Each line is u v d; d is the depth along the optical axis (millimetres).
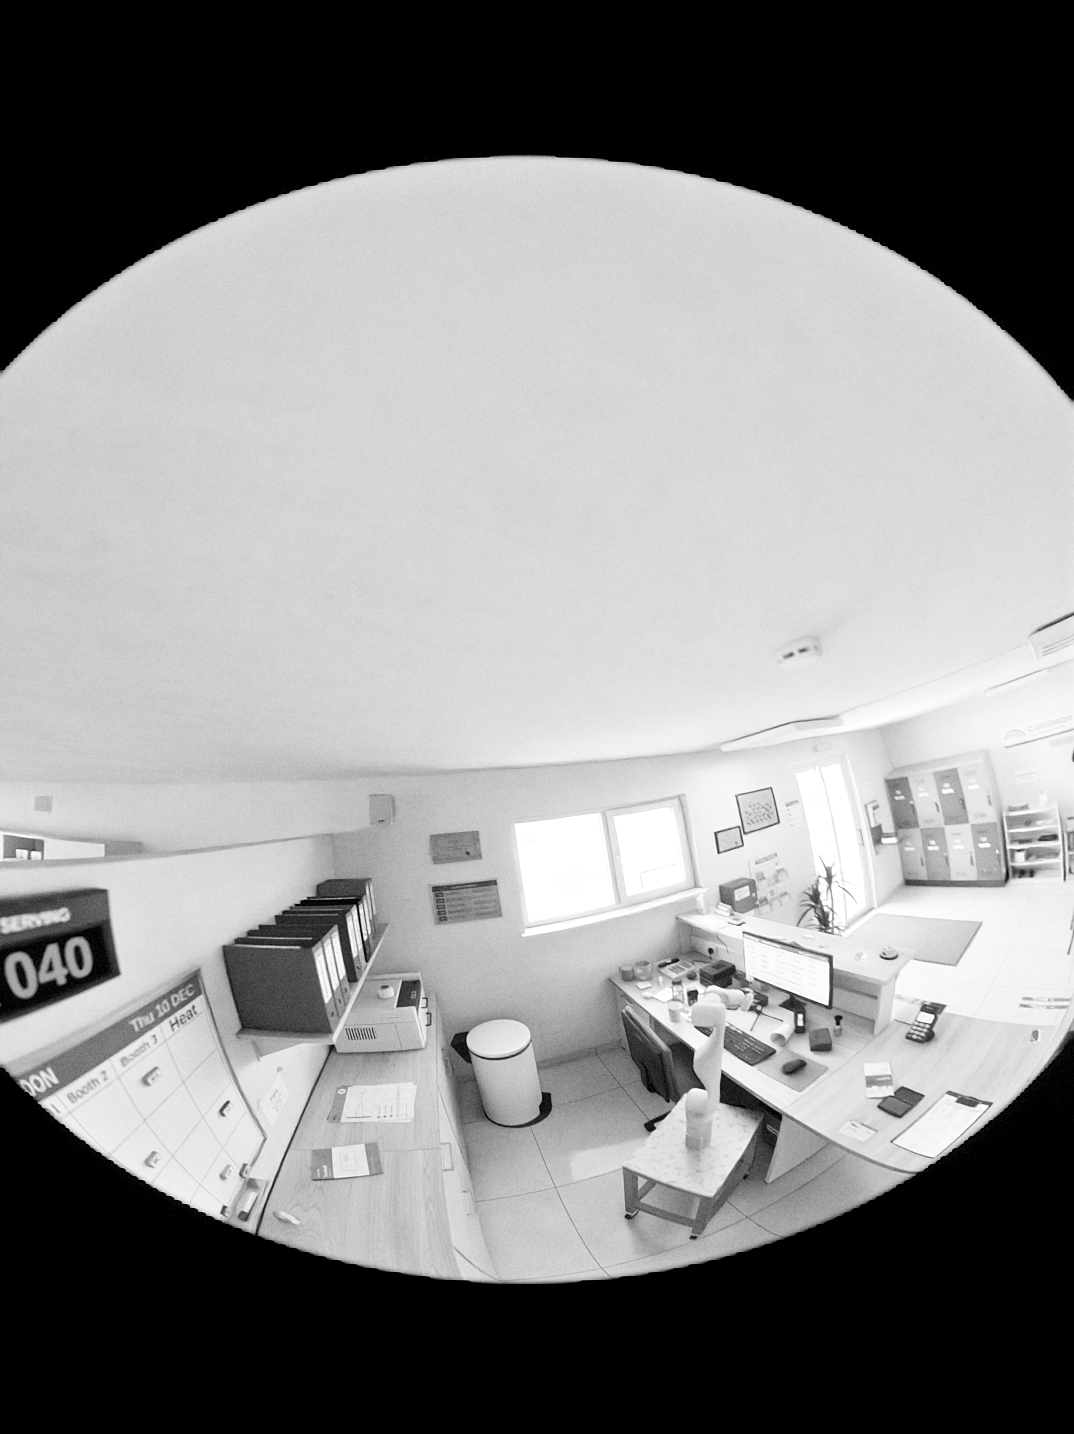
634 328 106
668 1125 590
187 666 420
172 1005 367
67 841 1050
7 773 946
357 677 571
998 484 136
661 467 221
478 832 2006
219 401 109
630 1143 732
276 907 1003
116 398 69
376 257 50
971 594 371
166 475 144
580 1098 1138
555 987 1731
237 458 156
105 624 270
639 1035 1036
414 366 126
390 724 888
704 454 204
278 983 630
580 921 1944
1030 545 199
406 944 1668
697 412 166
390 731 960
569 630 498
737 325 92
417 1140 471
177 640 350
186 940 516
